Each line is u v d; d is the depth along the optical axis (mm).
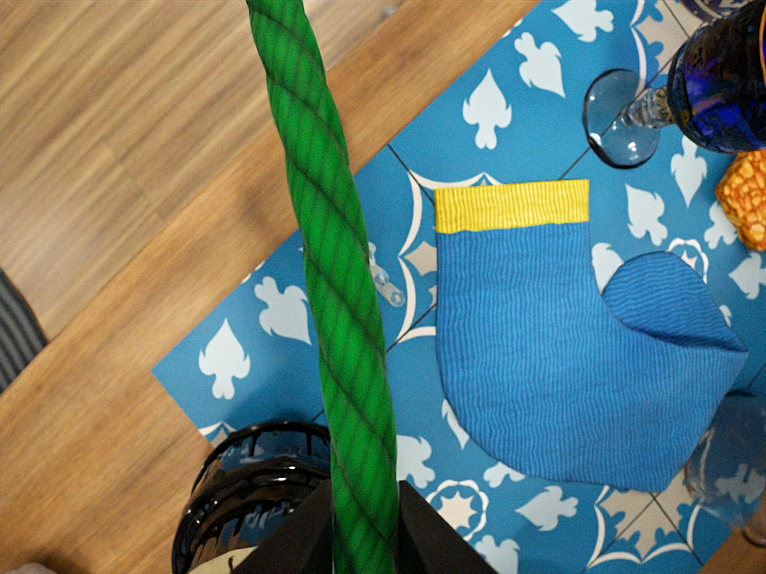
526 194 306
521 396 304
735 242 321
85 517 287
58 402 287
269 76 121
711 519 318
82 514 287
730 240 320
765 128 180
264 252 298
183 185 1176
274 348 296
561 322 307
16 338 1130
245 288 296
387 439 103
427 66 307
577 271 307
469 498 304
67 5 1158
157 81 1174
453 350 301
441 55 308
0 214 1138
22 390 285
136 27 1171
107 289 291
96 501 288
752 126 186
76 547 286
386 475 102
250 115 1190
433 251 304
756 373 321
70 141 1155
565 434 303
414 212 304
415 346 303
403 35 307
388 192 303
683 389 298
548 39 312
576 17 314
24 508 283
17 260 1140
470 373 302
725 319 317
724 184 308
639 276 311
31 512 284
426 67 307
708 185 319
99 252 1157
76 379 288
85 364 289
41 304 1143
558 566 308
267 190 299
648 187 316
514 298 304
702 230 319
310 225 108
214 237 296
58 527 285
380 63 305
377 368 104
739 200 306
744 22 180
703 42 206
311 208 108
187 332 294
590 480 307
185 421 293
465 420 301
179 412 293
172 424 293
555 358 306
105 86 1164
